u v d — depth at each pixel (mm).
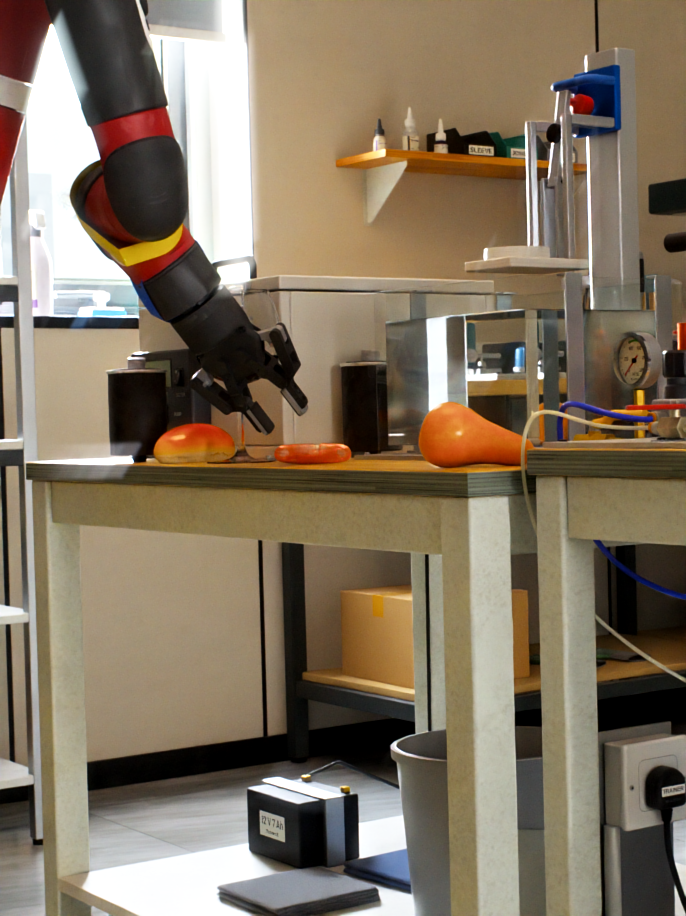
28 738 3641
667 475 1603
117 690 4204
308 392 2360
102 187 1953
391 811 3865
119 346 4201
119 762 4195
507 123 4853
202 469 2179
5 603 4047
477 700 1769
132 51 1864
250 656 4408
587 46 5013
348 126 4561
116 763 4191
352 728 4566
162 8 4342
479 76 4798
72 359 4134
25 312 3610
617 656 4477
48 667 2573
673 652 4610
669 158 5192
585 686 1748
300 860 2581
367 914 2345
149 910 2390
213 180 4543
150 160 1884
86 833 2599
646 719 4916
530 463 1756
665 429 1654
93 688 4169
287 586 4416
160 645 4268
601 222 2301
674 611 5216
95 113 1870
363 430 2328
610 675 4288
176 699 4293
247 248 4421
